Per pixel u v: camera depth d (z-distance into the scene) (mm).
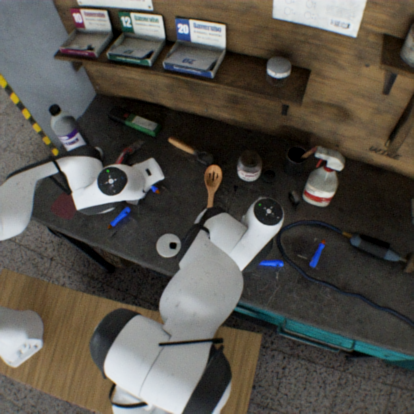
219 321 498
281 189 1151
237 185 1171
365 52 774
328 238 1066
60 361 1113
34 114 1888
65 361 1112
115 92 1355
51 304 1201
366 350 1158
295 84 880
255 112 1161
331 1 688
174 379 430
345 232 1043
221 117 1258
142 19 936
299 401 1622
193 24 895
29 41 1266
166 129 1295
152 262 1088
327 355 1704
